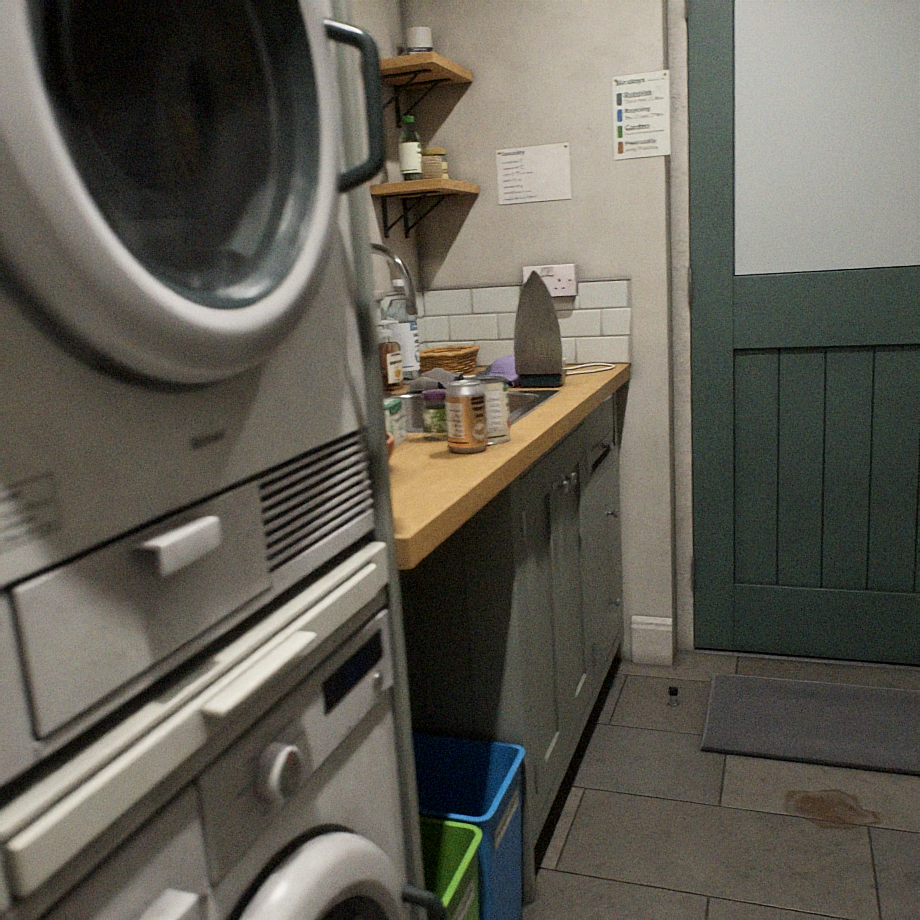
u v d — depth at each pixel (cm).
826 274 243.3
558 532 191.0
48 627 57.8
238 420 77.6
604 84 242.0
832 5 230.3
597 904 173.0
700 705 245.3
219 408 75.0
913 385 243.3
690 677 261.6
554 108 247.6
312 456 90.2
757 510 264.1
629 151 243.4
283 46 79.6
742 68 240.2
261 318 72.6
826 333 246.5
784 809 198.1
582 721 215.9
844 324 244.6
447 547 164.1
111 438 63.0
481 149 256.6
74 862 59.4
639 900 173.3
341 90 95.0
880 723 229.2
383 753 106.5
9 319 54.7
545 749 185.7
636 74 238.6
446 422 161.5
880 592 256.7
